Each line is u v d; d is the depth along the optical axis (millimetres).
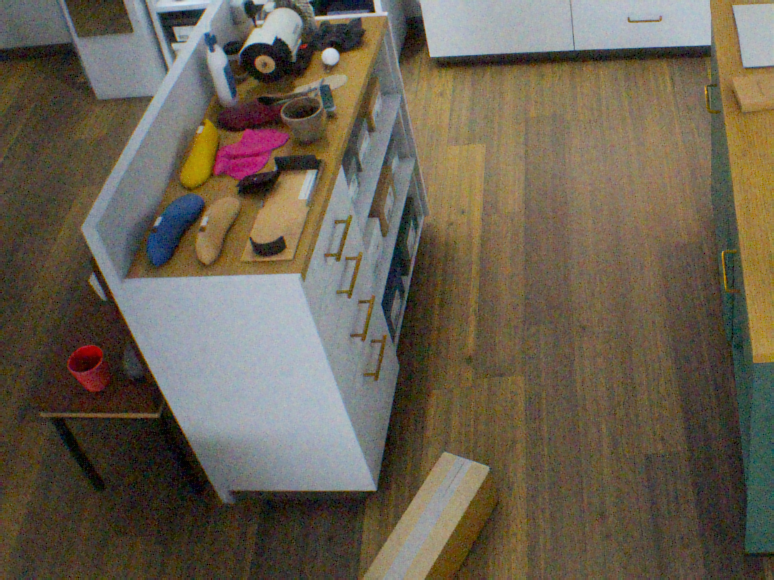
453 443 3182
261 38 2899
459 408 3287
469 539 2876
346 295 2789
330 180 2690
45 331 3521
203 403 2690
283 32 2989
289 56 2970
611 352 3464
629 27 4659
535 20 4611
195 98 2872
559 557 2882
